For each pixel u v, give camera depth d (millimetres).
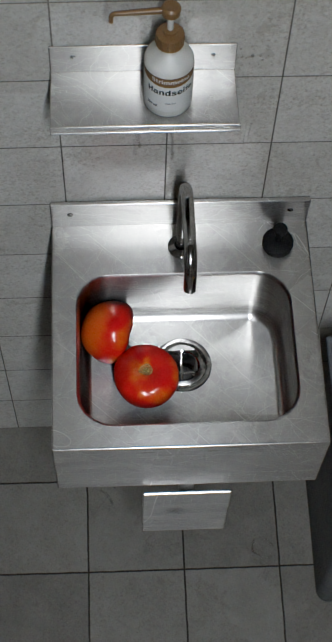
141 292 1885
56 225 1872
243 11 1463
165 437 1721
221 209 1849
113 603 2462
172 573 2493
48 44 1503
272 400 1891
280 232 1820
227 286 1878
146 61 1450
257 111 1646
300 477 1850
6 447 2612
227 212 1858
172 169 1764
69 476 1804
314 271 2057
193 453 1737
